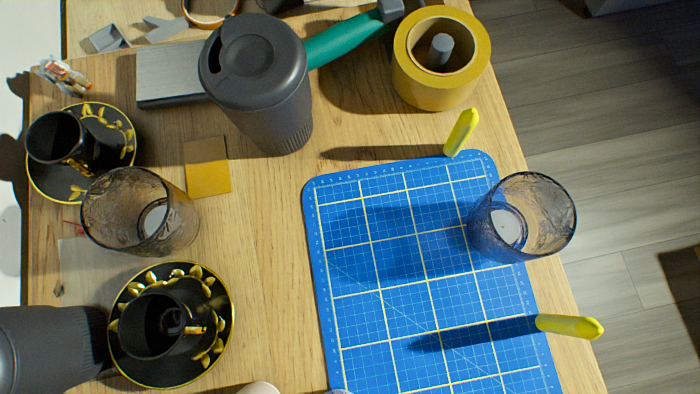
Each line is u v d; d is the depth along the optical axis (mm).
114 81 439
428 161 409
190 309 362
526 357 357
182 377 340
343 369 355
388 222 392
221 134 421
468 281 376
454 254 383
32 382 259
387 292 373
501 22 1400
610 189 1231
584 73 1342
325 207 396
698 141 1272
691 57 1356
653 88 1325
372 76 439
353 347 360
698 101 1311
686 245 1182
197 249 388
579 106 1309
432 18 395
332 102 430
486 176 404
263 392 322
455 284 375
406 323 366
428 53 401
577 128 1288
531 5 1418
